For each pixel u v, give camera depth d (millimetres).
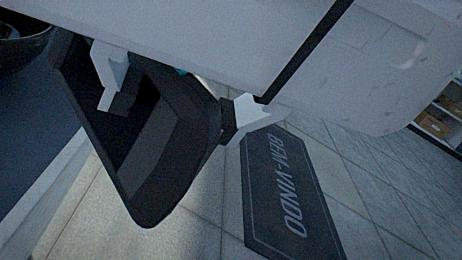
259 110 133
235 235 882
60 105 282
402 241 1349
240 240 878
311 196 1255
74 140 257
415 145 2997
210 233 842
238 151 1253
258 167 1226
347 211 1314
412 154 2657
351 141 2093
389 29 101
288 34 97
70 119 274
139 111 138
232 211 955
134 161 134
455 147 3467
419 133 3510
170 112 123
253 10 92
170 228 789
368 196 1538
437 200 2026
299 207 1149
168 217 814
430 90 112
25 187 204
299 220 1085
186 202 888
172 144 122
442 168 2811
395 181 1907
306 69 105
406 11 94
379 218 1411
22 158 220
